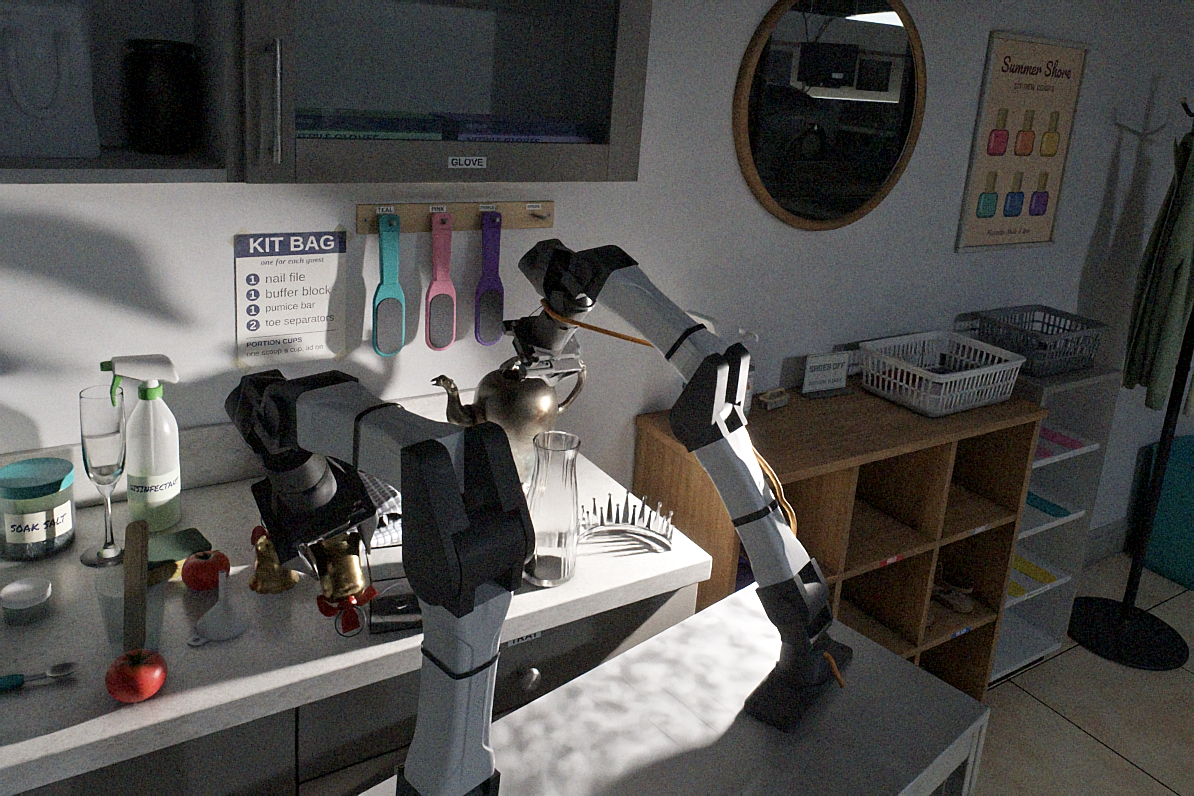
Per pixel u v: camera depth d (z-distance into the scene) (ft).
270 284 4.814
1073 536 8.433
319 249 4.912
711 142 6.209
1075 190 8.762
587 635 4.334
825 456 5.905
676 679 3.893
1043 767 7.430
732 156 6.339
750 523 3.880
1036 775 7.337
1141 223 9.582
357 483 3.362
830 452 5.973
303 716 3.605
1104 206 9.111
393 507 4.410
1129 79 8.824
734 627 4.286
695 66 5.990
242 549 4.281
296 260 4.859
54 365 4.356
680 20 5.842
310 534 3.183
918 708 3.841
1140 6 8.636
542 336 4.389
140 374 4.230
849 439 6.212
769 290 6.837
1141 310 8.543
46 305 4.279
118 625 3.678
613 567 4.394
